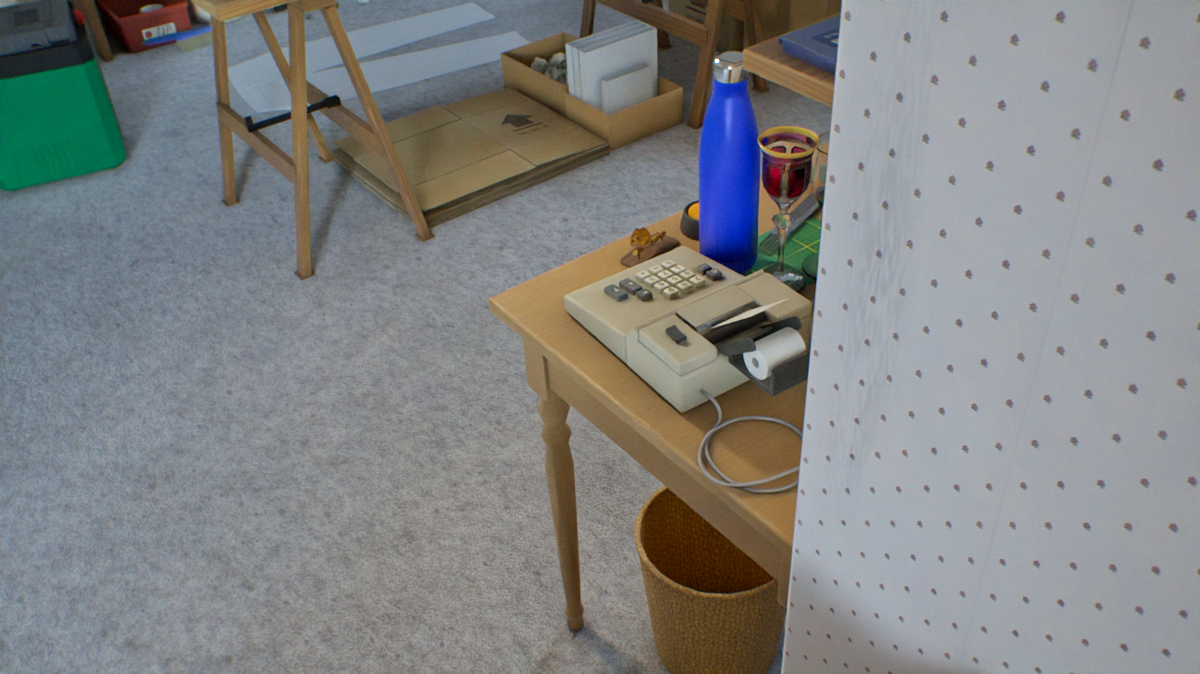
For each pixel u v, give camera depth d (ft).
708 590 6.268
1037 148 1.995
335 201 10.134
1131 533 2.195
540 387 4.960
